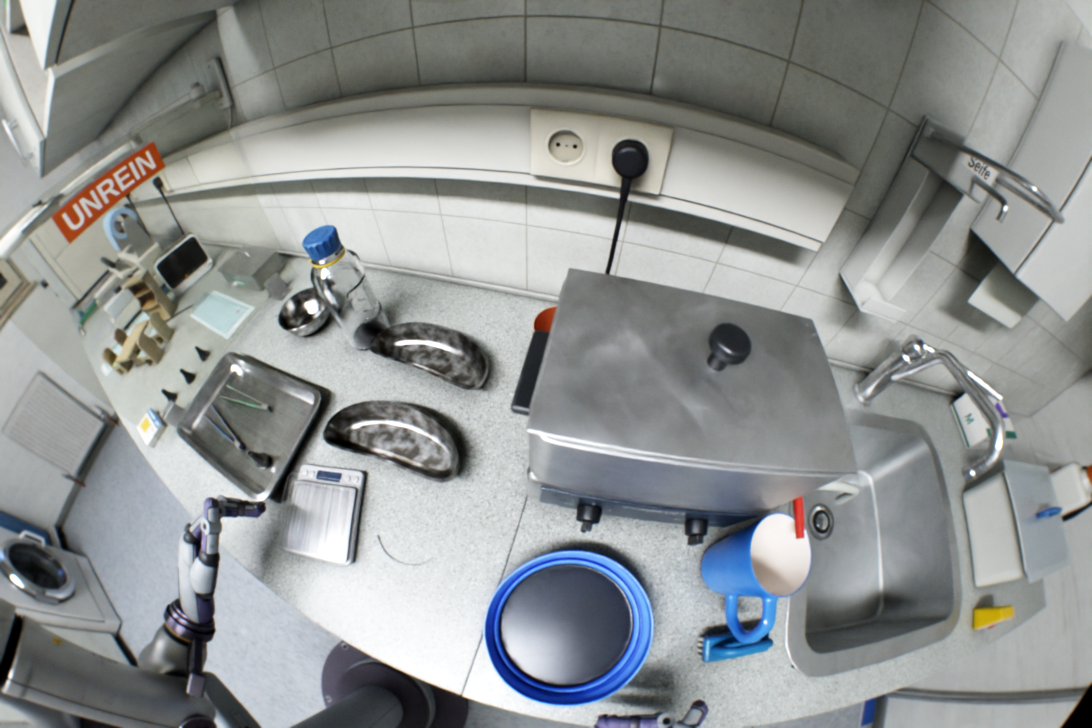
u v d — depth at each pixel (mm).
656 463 191
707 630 249
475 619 275
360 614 265
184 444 374
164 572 705
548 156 337
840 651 177
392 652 239
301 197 565
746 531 250
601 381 223
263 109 412
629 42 265
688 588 288
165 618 131
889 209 252
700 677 210
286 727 438
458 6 268
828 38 173
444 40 304
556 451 210
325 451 402
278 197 580
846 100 210
